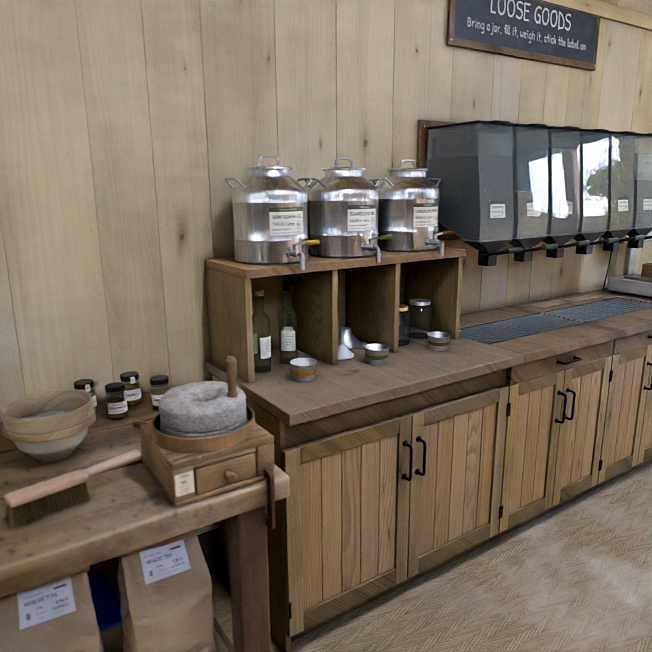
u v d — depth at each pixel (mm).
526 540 2353
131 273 1810
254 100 1924
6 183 1574
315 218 1948
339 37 2055
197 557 1414
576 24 2724
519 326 2459
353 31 2082
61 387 1761
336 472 1718
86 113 1650
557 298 3058
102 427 1625
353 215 1898
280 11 1913
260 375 1845
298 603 1727
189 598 1368
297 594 1717
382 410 1793
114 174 1724
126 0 1650
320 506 1709
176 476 1194
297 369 1770
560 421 2293
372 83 2171
